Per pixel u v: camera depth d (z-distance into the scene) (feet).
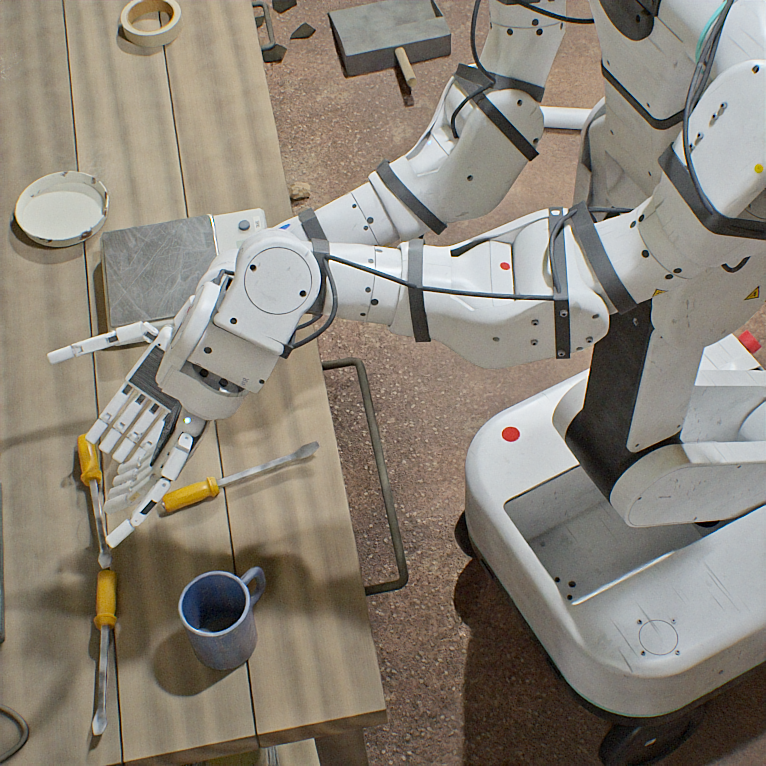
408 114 11.123
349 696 5.605
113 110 7.528
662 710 7.422
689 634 7.183
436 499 9.157
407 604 8.748
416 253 4.880
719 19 4.440
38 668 5.751
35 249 7.011
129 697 5.658
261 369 4.861
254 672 5.685
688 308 5.739
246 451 6.276
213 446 6.301
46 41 7.855
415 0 11.841
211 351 4.836
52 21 7.944
